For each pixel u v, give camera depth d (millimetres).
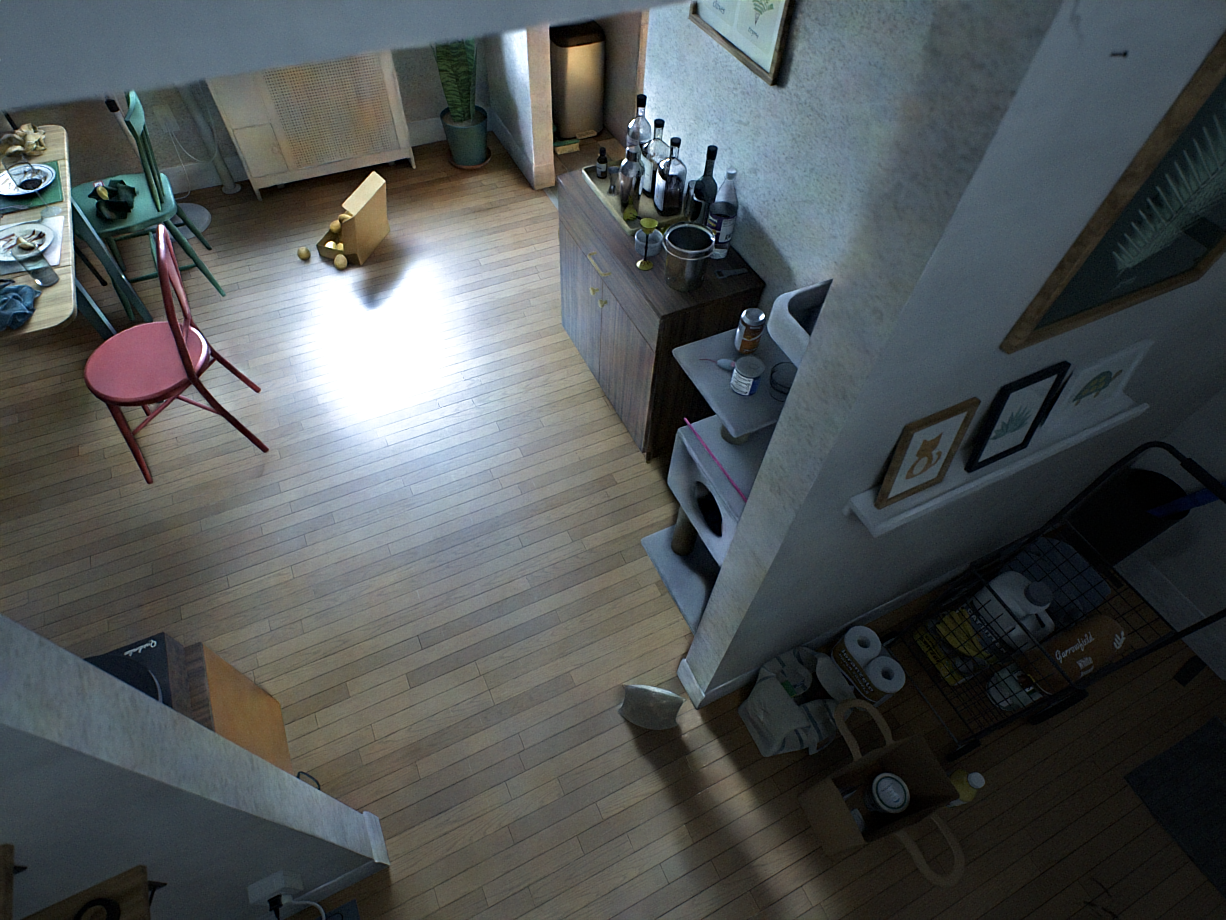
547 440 2846
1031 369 1173
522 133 3784
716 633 1813
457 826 1996
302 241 3546
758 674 2226
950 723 2230
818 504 1218
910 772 1989
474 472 2736
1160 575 2434
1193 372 1728
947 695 2284
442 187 3882
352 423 2856
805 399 1062
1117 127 717
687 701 2236
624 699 2231
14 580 2387
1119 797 2119
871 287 848
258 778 1225
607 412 2950
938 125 685
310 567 2462
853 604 2080
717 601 1723
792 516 1225
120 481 2642
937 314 860
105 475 2655
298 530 2548
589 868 1948
